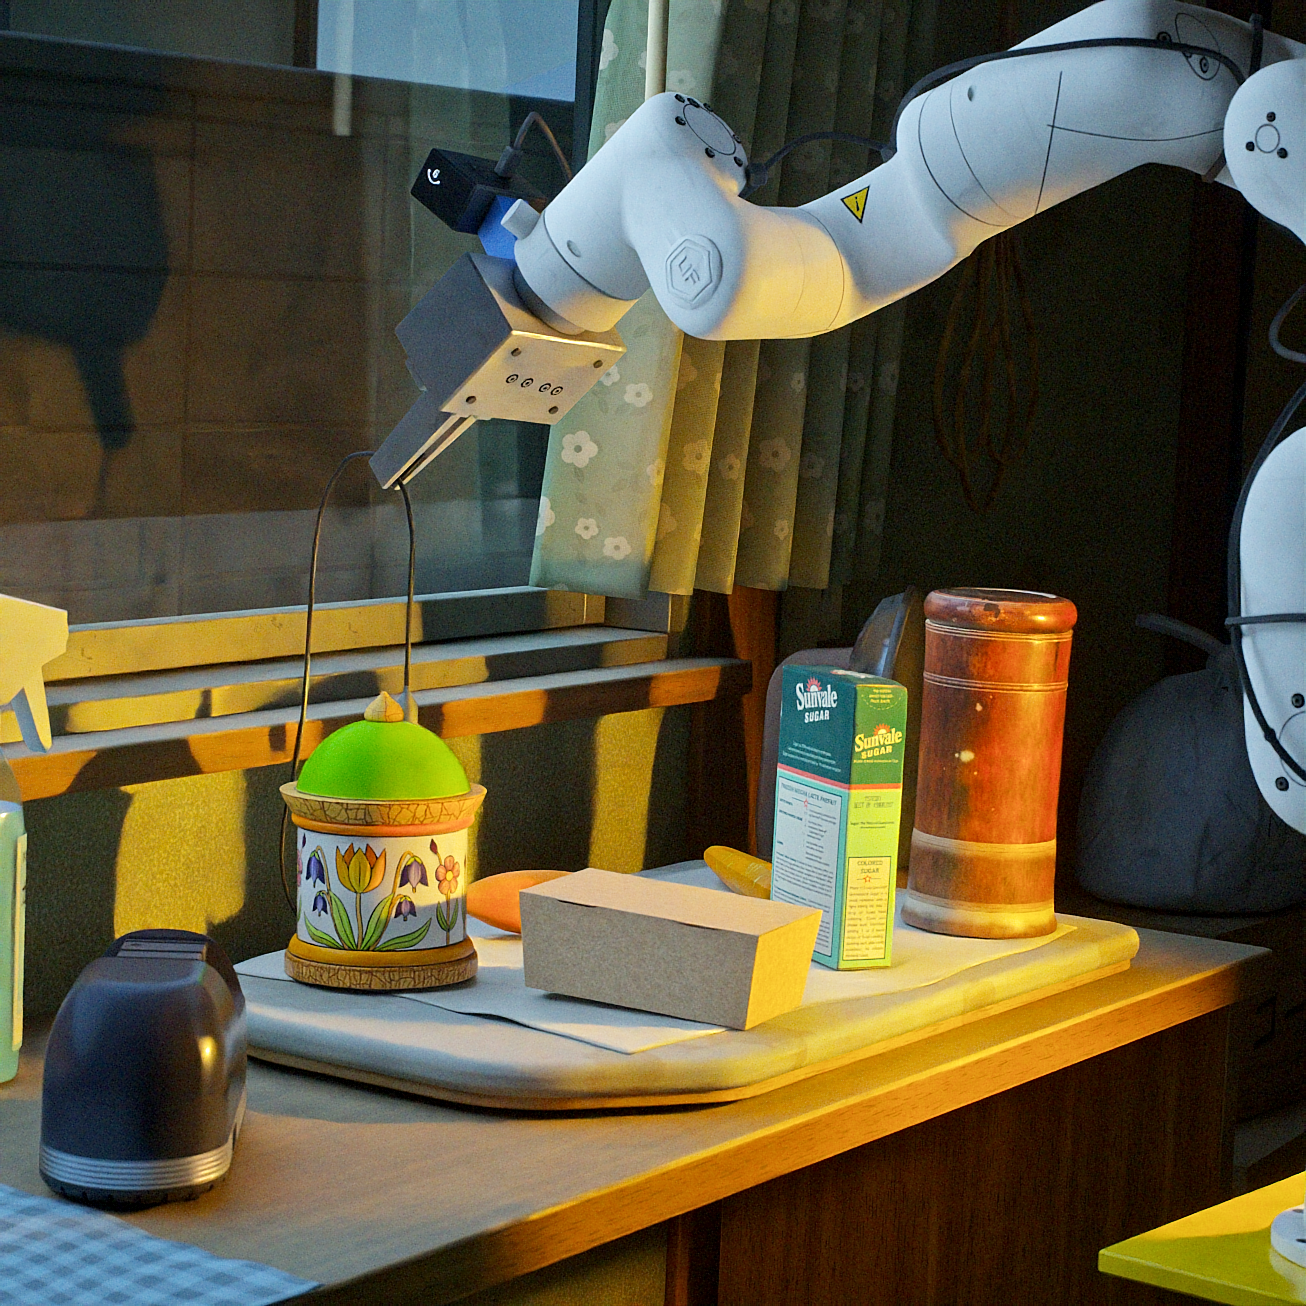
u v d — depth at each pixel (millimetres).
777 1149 1734
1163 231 3111
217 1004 1562
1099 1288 2346
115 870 1982
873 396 2537
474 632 2352
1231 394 3249
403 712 1894
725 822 2537
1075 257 2964
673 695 2388
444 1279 1495
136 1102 1512
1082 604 3045
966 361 2692
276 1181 1584
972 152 1709
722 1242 2526
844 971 1974
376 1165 1620
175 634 2087
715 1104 1771
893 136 1829
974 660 2078
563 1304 2436
